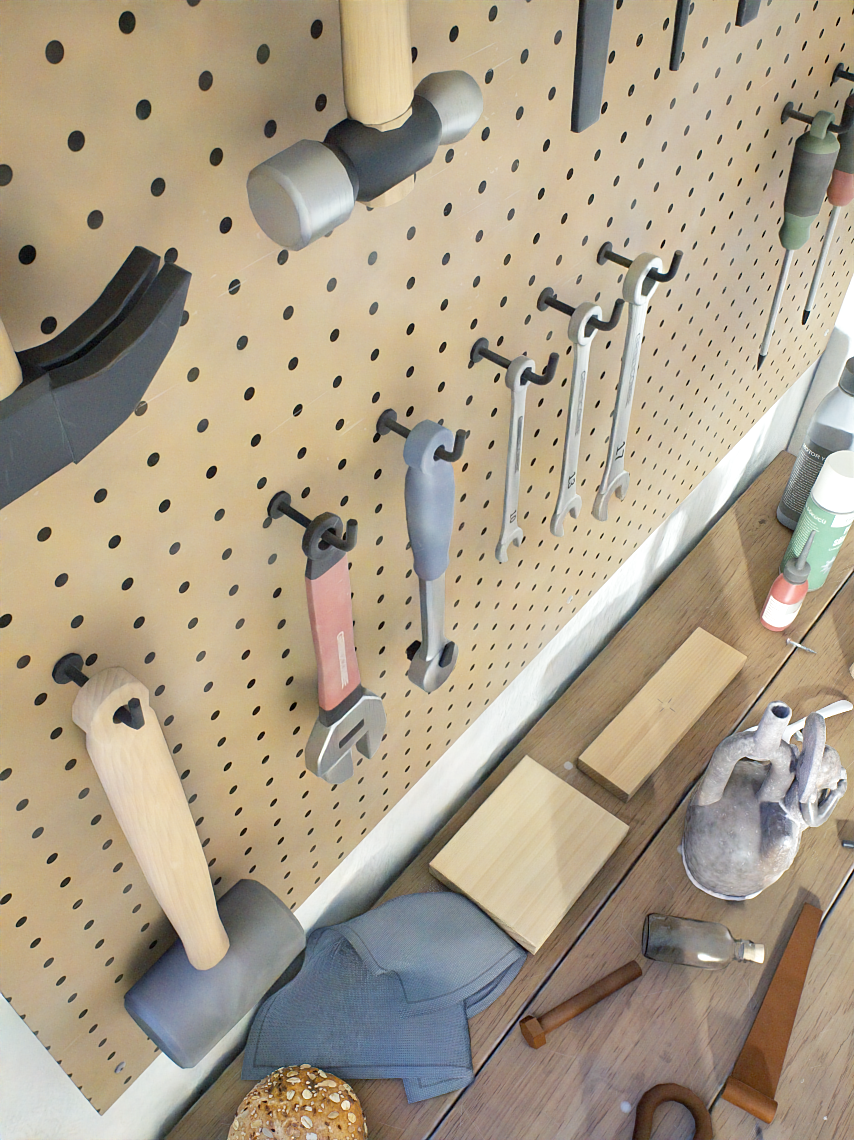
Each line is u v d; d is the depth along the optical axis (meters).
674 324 0.784
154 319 0.310
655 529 1.028
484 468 0.649
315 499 0.514
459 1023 0.900
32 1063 0.630
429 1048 0.886
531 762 1.045
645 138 0.597
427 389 0.546
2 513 0.361
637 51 0.541
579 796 1.022
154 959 0.631
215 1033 0.587
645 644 1.167
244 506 0.471
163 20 0.314
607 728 1.074
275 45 0.352
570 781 1.055
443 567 0.574
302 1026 0.895
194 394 0.408
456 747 0.965
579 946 0.948
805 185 0.753
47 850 0.485
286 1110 0.806
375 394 0.509
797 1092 0.872
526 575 0.805
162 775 0.451
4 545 0.370
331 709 0.563
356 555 0.576
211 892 0.545
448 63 0.428
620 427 0.697
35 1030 0.561
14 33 0.281
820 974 0.935
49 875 0.497
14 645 0.399
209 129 0.348
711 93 0.635
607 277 0.650
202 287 0.382
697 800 0.950
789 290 0.977
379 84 0.339
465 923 0.933
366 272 0.455
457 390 0.572
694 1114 0.851
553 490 0.760
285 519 0.502
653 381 0.810
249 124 0.361
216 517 0.459
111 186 0.329
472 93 0.377
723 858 0.924
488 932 0.935
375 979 0.914
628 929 0.959
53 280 0.330
